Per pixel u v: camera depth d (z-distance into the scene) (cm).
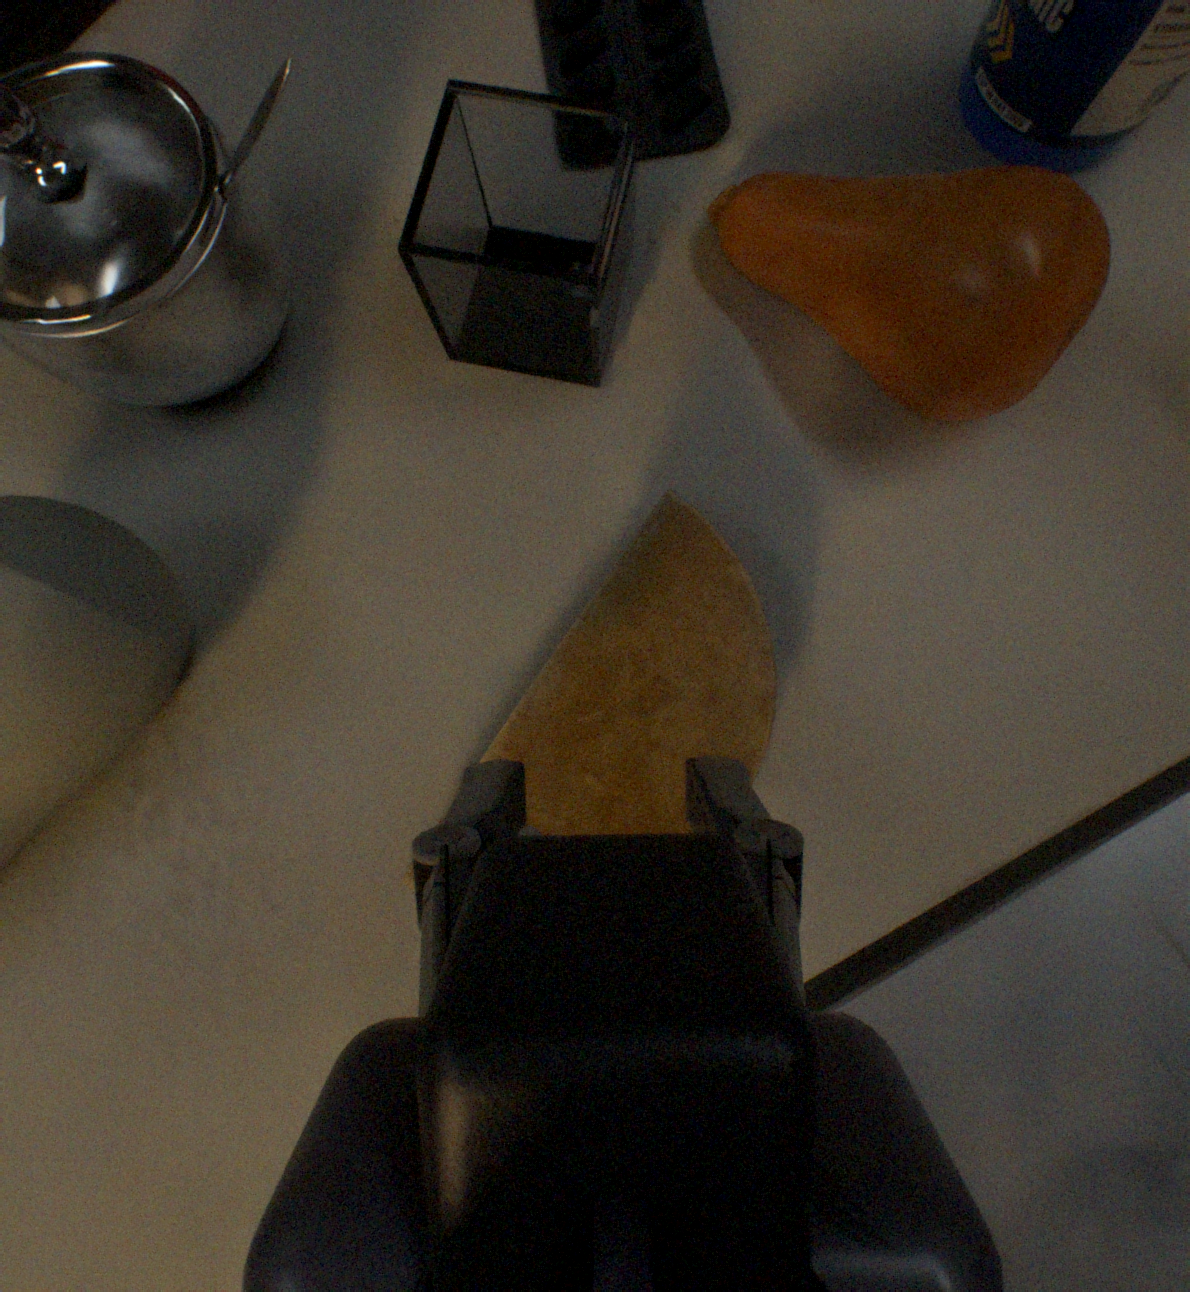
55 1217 20.9
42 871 22.6
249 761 23.0
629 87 26.7
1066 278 18.2
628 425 24.5
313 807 22.7
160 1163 21.0
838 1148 5.4
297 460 24.7
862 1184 5.1
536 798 19.7
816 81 26.6
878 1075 6.1
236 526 24.4
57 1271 20.6
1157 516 23.3
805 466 24.0
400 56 27.5
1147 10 19.8
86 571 17.8
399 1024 6.8
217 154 19.7
